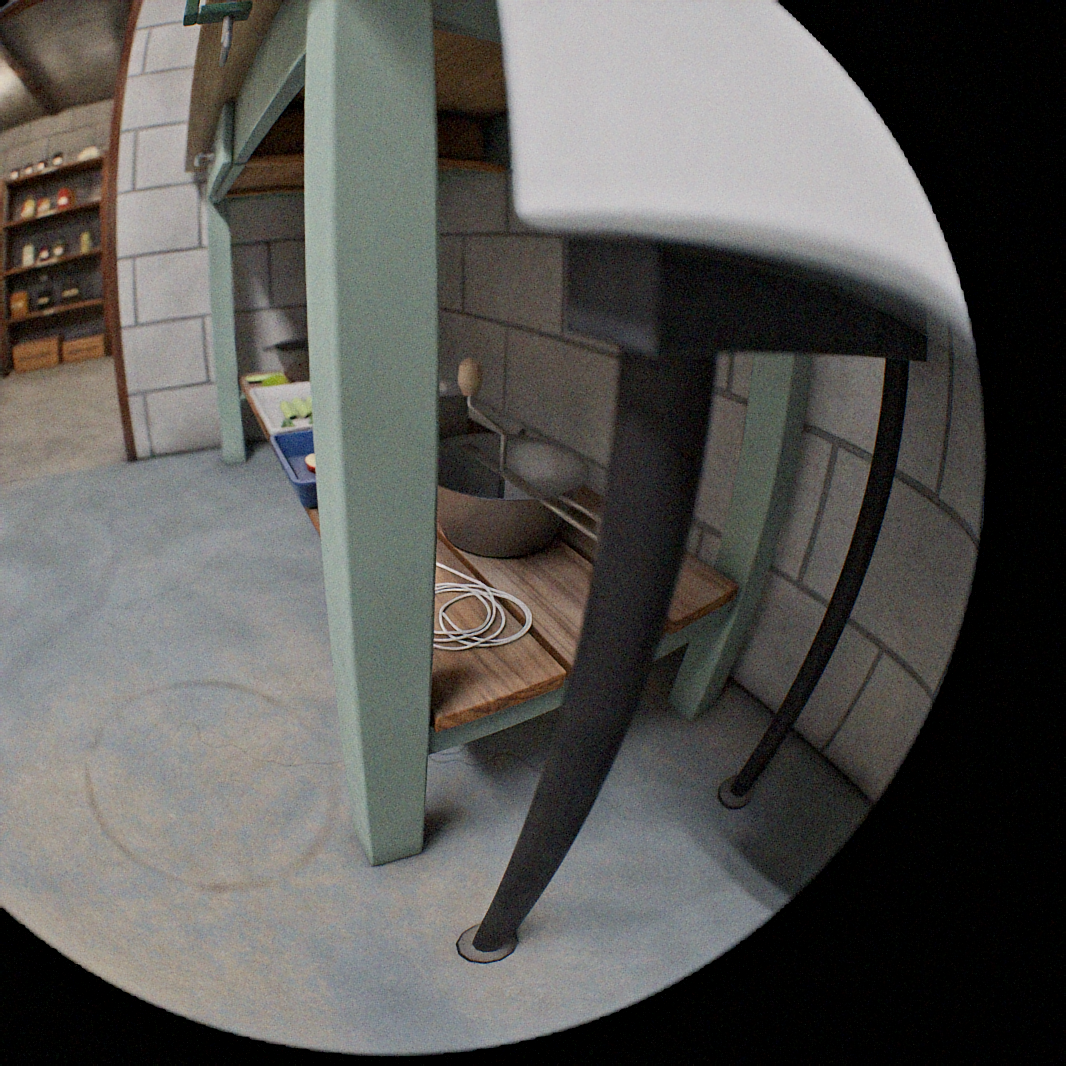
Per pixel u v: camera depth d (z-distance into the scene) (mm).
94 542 1129
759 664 629
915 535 357
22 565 1010
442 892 431
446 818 535
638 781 547
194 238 1455
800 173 60
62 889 332
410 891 435
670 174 91
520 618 532
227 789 565
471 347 1372
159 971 256
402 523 329
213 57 496
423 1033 210
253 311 1599
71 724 621
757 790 464
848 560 353
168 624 878
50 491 1384
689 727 616
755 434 512
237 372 1638
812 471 540
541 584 577
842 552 490
